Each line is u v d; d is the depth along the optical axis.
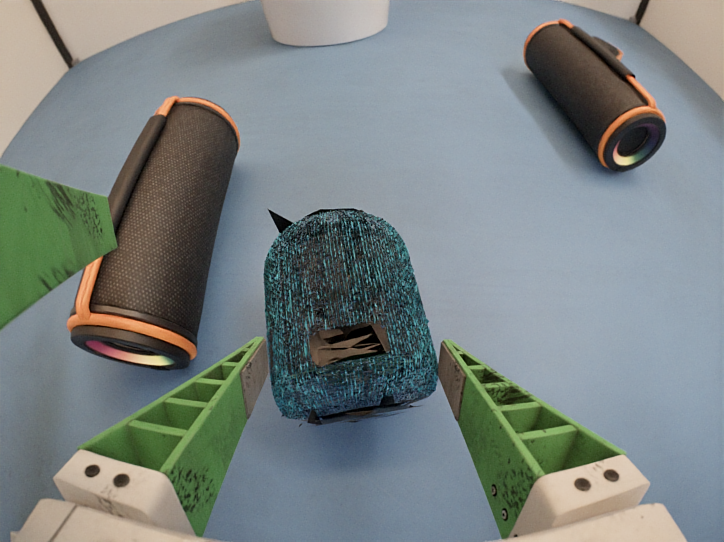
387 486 0.185
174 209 0.194
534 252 0.259
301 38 0.433
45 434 0.191
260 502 0.180
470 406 0.113
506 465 0.079
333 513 0.177
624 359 0.211
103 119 0.409
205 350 0.230
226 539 0.166
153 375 0.221
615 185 0.296
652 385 0.199
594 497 0.053
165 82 0.438
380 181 0.299
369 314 0.143
